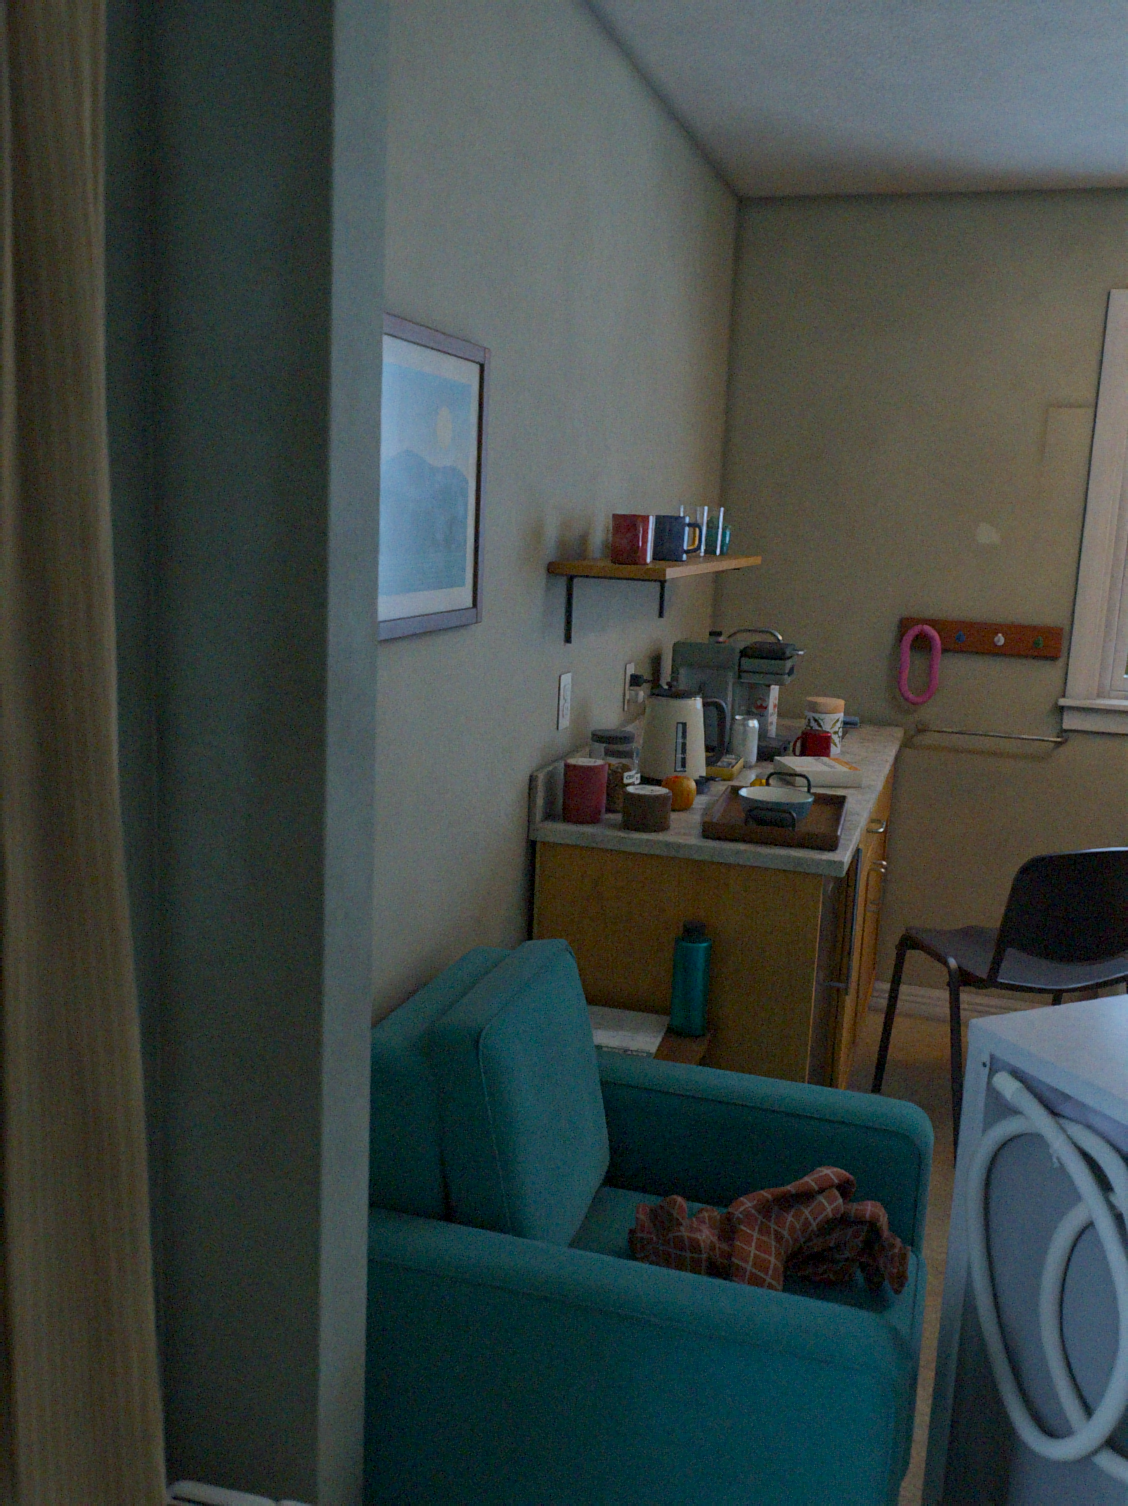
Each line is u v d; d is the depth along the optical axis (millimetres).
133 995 1043
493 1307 1638
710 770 3157
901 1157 2104
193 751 1396
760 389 4066
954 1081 3249
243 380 1312
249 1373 1504
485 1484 1679
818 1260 1952
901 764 4119
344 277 1292
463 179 2041
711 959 2583
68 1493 1095
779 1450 1549
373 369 1370
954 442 3925
